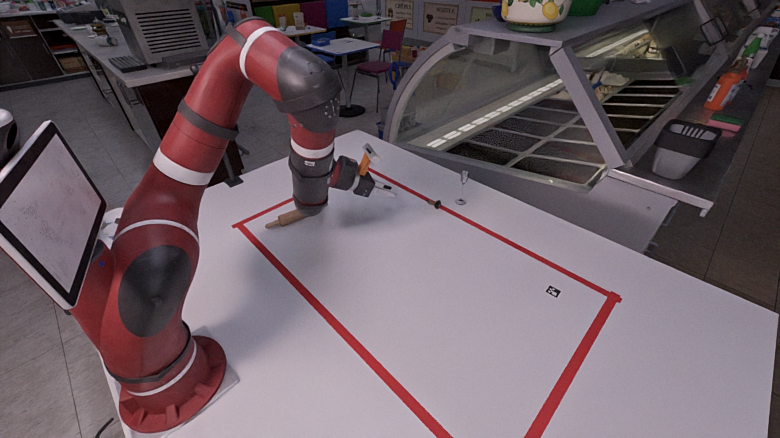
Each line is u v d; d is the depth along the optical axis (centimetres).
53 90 481.7
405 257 105.5
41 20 470.9
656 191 105.3
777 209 245.7
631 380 74.6
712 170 110.3
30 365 156.9
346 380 75.1
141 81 208.4
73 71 519.4
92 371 154.3
